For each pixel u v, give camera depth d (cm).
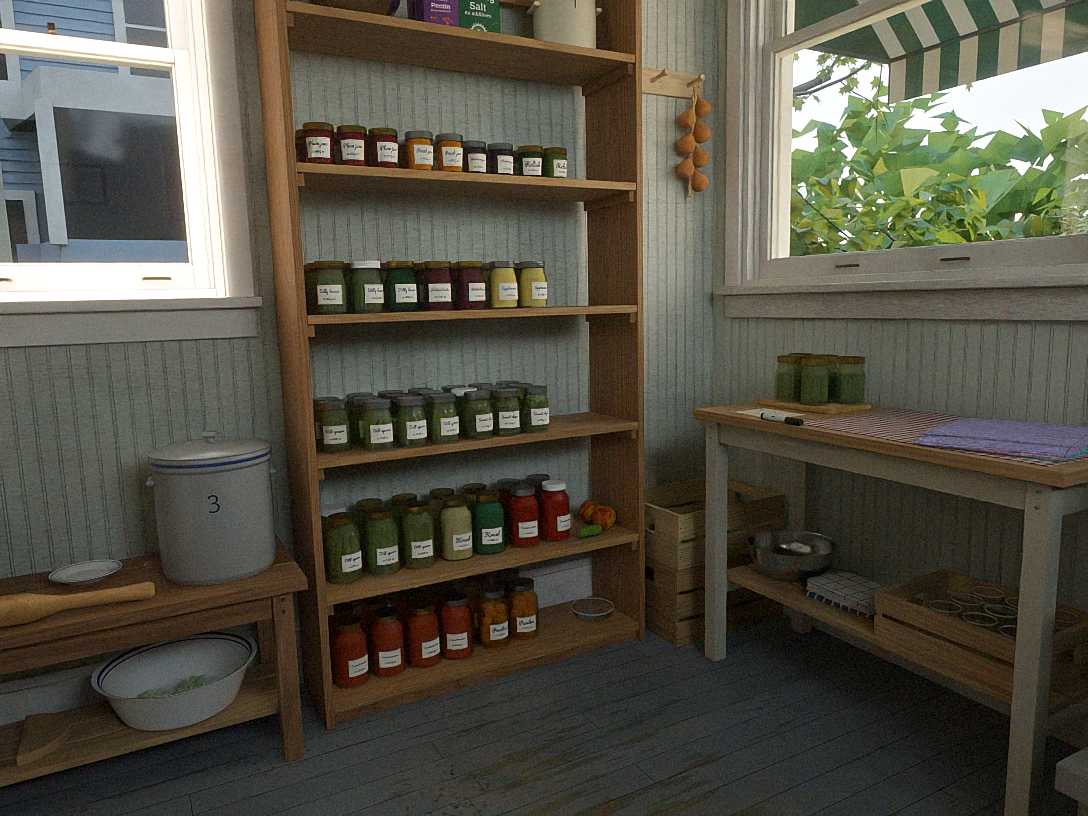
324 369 213.2
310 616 199.6
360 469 221.5
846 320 227.0
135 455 193.0
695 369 277.0
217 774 177.3
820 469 240.8
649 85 251.9
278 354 206.9
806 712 197.1
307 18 175.9
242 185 196.1
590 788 168.8
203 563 172.0
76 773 179.1
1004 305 184.5
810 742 183.9
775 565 212.4
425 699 208.4
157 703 168.1
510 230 235.6
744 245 261.1
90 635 159.3
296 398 189.4
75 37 181.1
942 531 206.0
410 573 206.0
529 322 242.4
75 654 158.4
